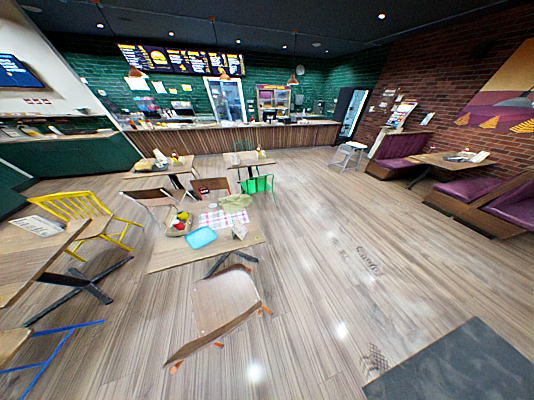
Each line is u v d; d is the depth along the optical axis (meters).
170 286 1.352
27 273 0.807
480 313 1.235
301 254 1.651
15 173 2.500
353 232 1.932
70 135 2.601
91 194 1.407
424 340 1.091
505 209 1.771
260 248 1.702
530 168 1.482
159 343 1.047
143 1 2.011
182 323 1.139
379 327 1.146
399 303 1.282
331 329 1.130
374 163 3.094
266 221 2.061
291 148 4.615
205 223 1.140
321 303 1.269
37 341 1.041
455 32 2.420
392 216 2.205
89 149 2.641
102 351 1.009
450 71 2.584
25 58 2.055
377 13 2.150
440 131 2.916
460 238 1.889
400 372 0.959
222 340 1.067
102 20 2.609
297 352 1.026
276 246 1.729
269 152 4.442
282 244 1.754
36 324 1.116
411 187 2.809
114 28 2.943
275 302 1.267
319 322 1.163
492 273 1.520
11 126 2.479
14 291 0.735
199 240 1.008
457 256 1.674
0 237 0.995
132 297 1.274
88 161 2.776
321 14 2.218
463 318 1.205
